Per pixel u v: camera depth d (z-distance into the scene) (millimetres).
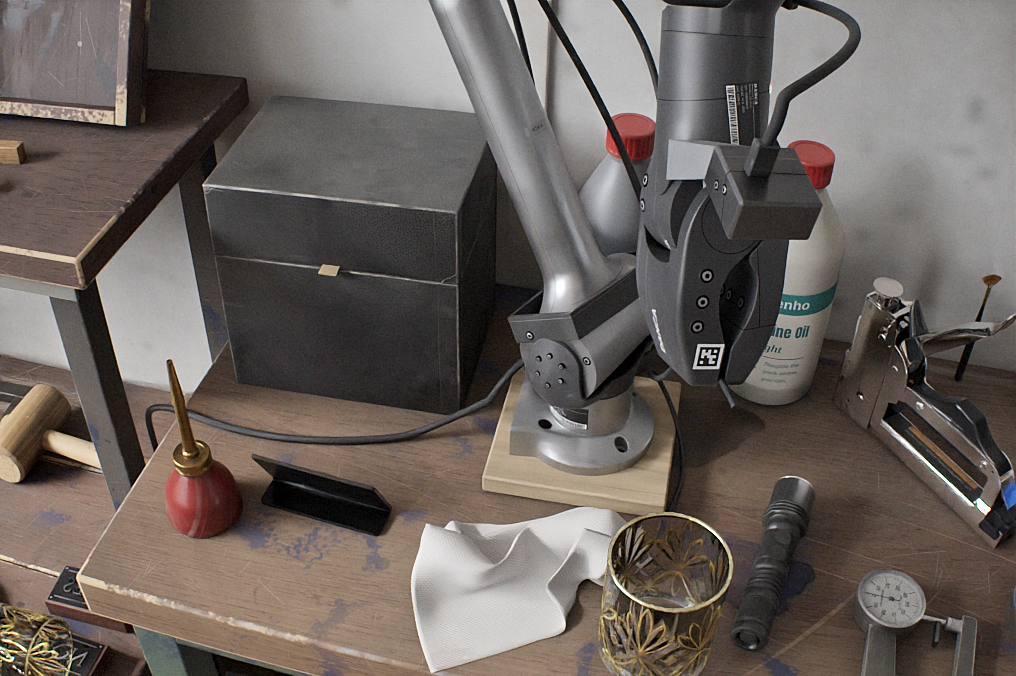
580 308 747
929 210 906
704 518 824
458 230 790
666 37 592
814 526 818
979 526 799
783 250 603
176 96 939
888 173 895
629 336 784
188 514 786
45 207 801
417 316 846
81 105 892
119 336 1264
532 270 1055
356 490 790
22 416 1141
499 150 743
